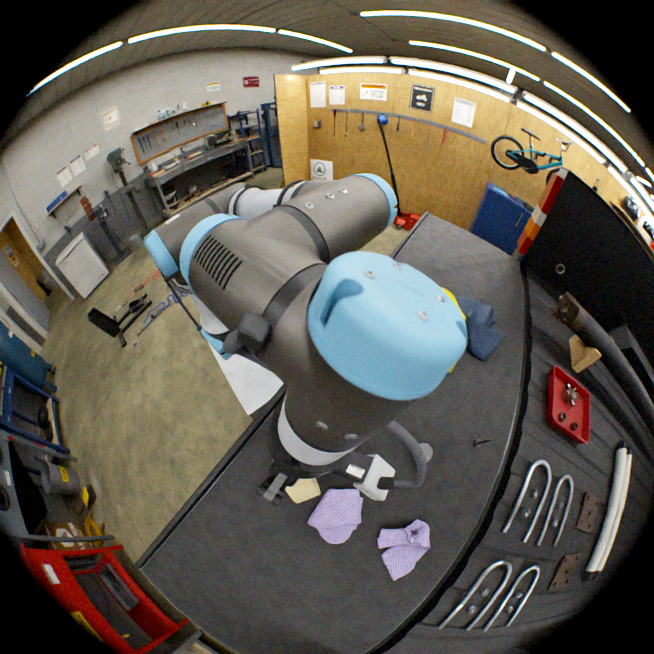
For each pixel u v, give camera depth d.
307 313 0.084
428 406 0.403
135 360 1.439
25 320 1.078
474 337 0.457
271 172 3.807
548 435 0.328
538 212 0.518
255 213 0.213
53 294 2.250
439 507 0.289
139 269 2.155
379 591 0.198
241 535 0.267
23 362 0.683
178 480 0.979
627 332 0.286
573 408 0.339
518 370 0.431
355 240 0.145
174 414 1.221
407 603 0.170
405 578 0.210
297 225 0.114
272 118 3.364
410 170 2.024
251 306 0.090
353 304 0.060
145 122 1.506
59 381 1.232
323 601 0.189
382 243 2.178
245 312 0.092
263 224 0.108
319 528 0.279
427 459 0.323
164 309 1.738
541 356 0.448
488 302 0.558
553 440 0.316
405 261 0.646
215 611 0.143
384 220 0.164
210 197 0.237
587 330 0.330
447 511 0.281
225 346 0.099
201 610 0.135
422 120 1.440
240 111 2.626
